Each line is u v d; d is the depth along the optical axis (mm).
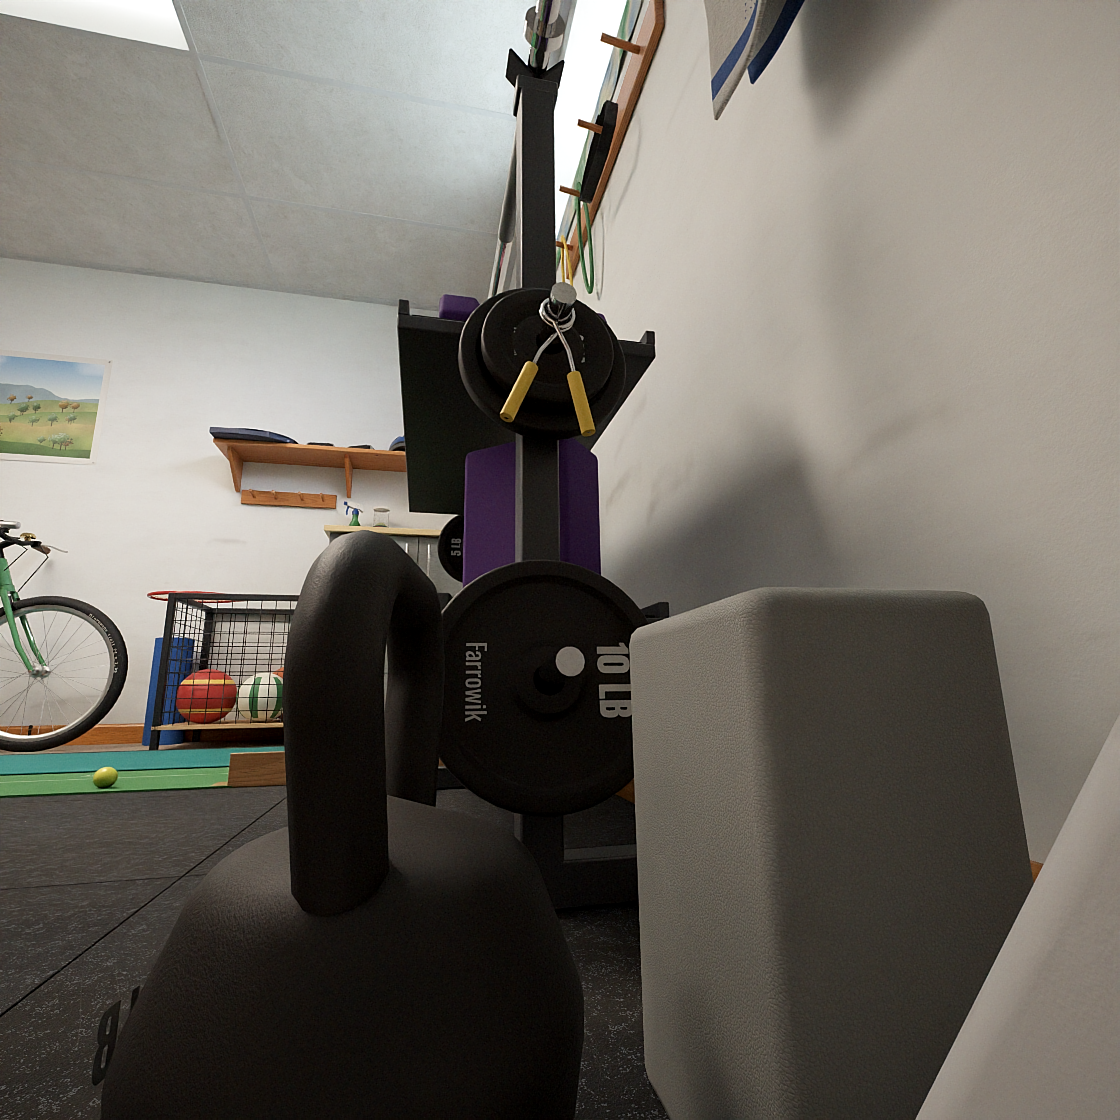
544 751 520
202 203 2653
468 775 494
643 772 308
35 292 2957
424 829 223
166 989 182
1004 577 411
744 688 207
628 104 1224
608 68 1424
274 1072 158
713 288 856
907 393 500
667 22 1069
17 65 2065
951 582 452
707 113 895
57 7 1894
